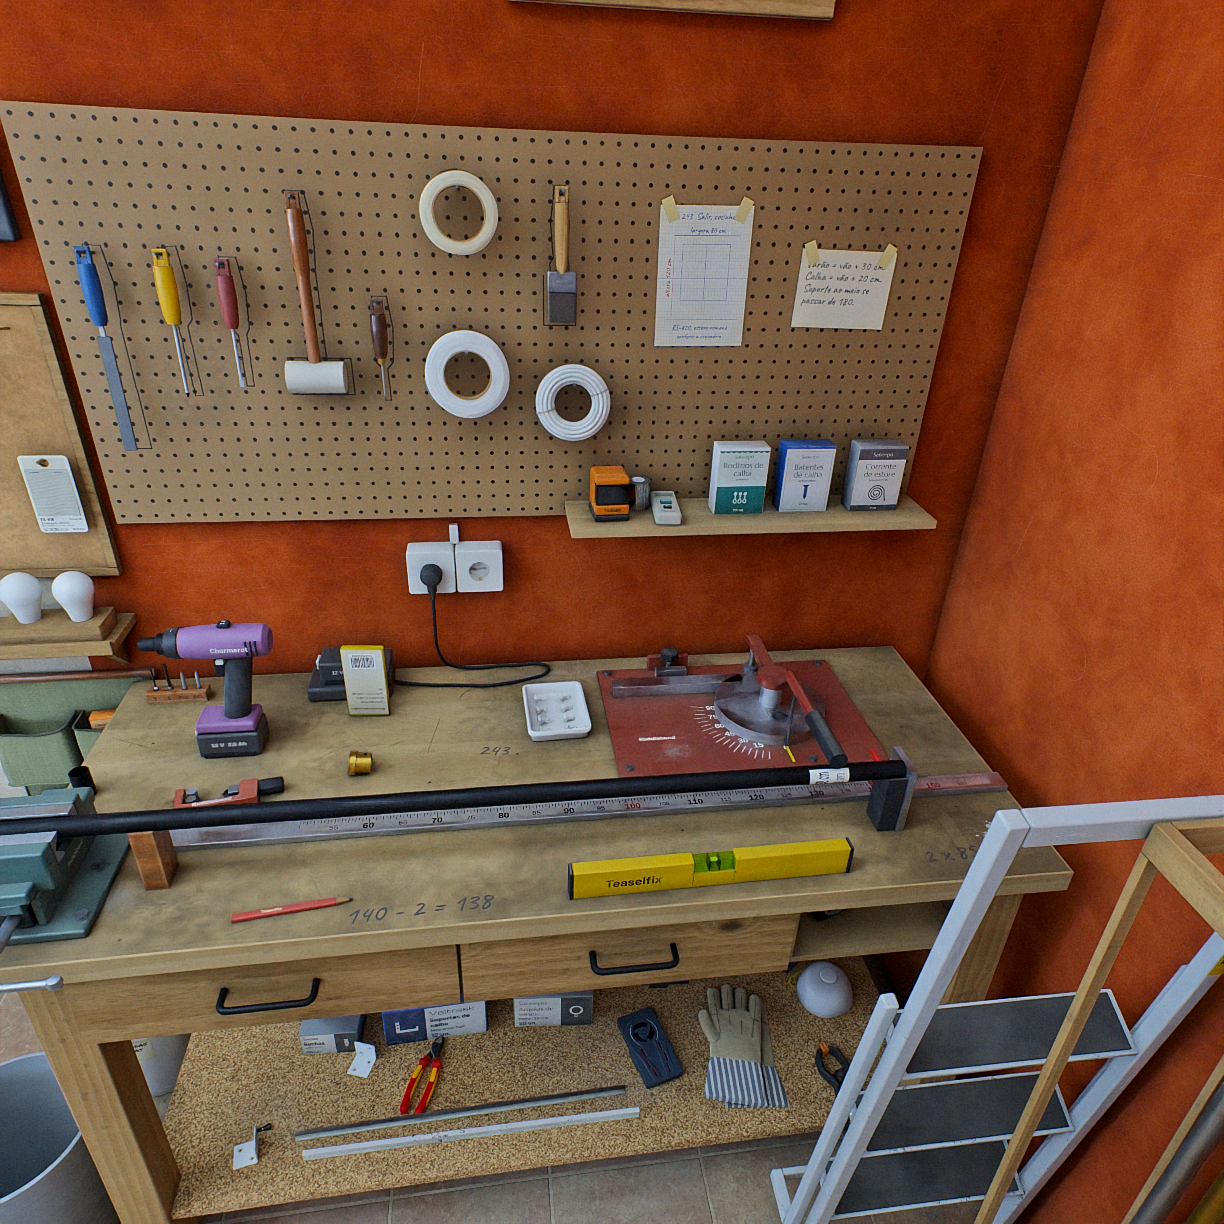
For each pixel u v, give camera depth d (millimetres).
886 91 1308
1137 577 1259
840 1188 1361
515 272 1336
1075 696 1402
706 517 1492
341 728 1499
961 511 1692
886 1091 1170
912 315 1460
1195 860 826
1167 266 1187
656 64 1247
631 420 1480
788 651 1780
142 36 1151
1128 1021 1318
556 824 1313
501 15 1193
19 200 1221
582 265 1345
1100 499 1328
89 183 1203
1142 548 1248
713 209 1330
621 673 1669
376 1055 1696
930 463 1629
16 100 1166
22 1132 1588
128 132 1181
